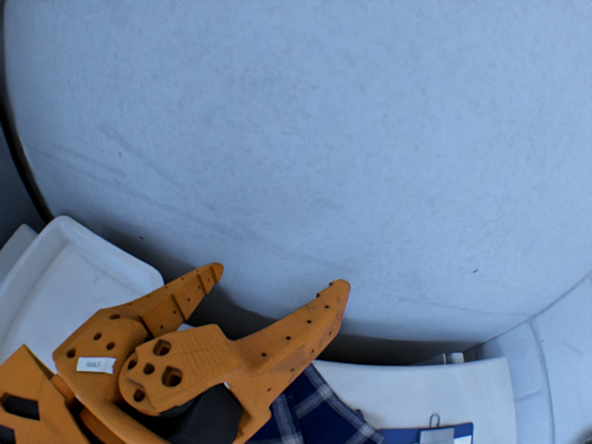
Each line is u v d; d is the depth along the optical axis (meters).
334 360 0.590
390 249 0.211
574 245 0.159
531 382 0.229
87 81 0.120
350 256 0.226
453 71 0.097
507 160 0.124
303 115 0.137
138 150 0.170
